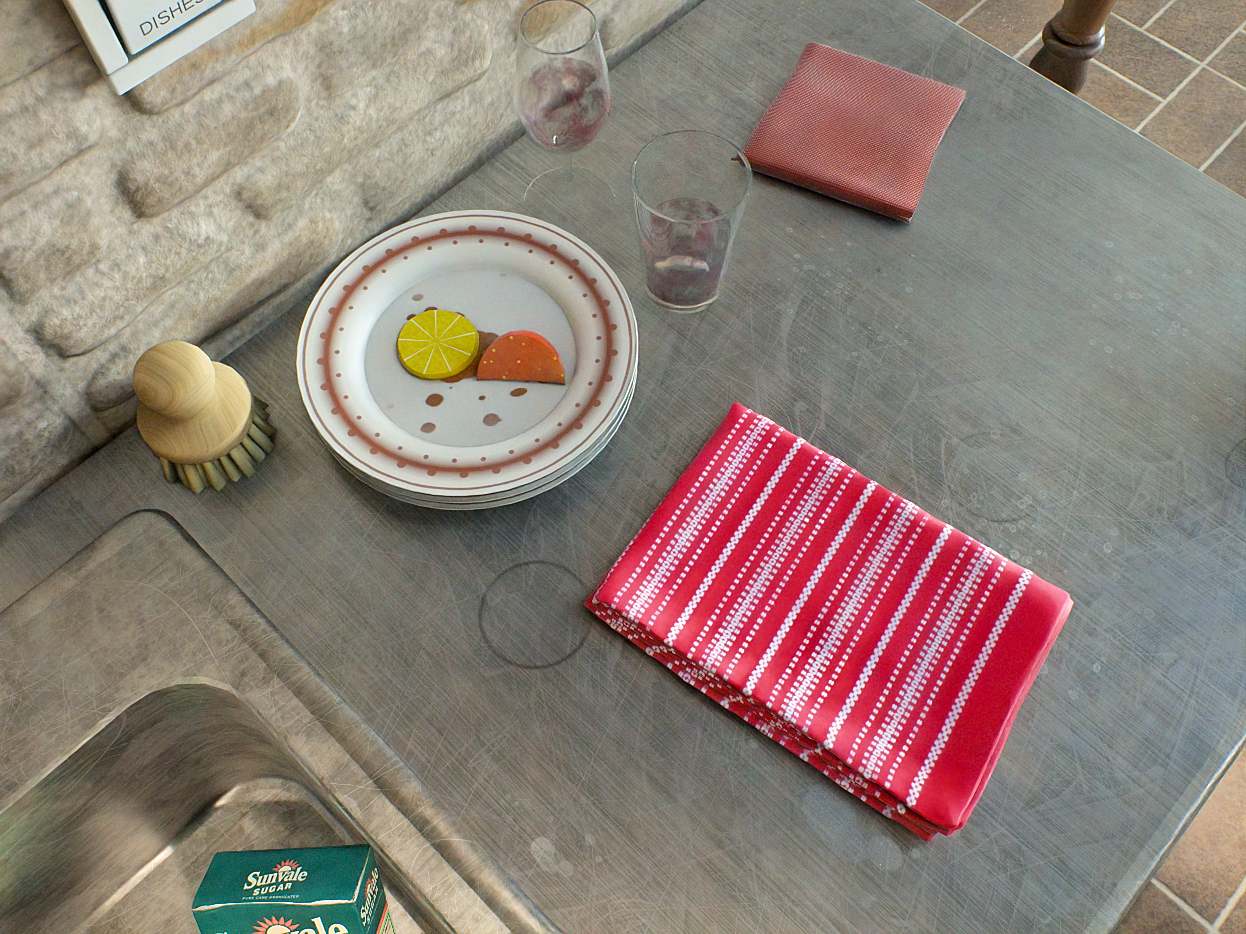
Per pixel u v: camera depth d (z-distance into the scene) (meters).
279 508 0.680
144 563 0.661
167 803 0.719
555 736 0.616
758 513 0.667
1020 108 0.835
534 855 0.587
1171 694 0.628
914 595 0.642
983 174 0.805
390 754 0.608
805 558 0.653
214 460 0.674
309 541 0.670
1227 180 1.976
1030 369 0.728
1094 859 0.587
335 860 0.599
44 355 0.632
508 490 0.653
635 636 0.632
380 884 0.614
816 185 0.787
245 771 0.757
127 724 0.634
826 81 0.827
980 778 0.584
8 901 0.652
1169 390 0.720
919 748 0.600
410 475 0.647
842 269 0.765
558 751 0.612
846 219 0.785
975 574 0.642
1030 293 0.756
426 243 0.726
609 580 0.637
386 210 0.772
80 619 0.645
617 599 0.628
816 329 0.742
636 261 0.768
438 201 0.792
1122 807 0.599
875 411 0.713
